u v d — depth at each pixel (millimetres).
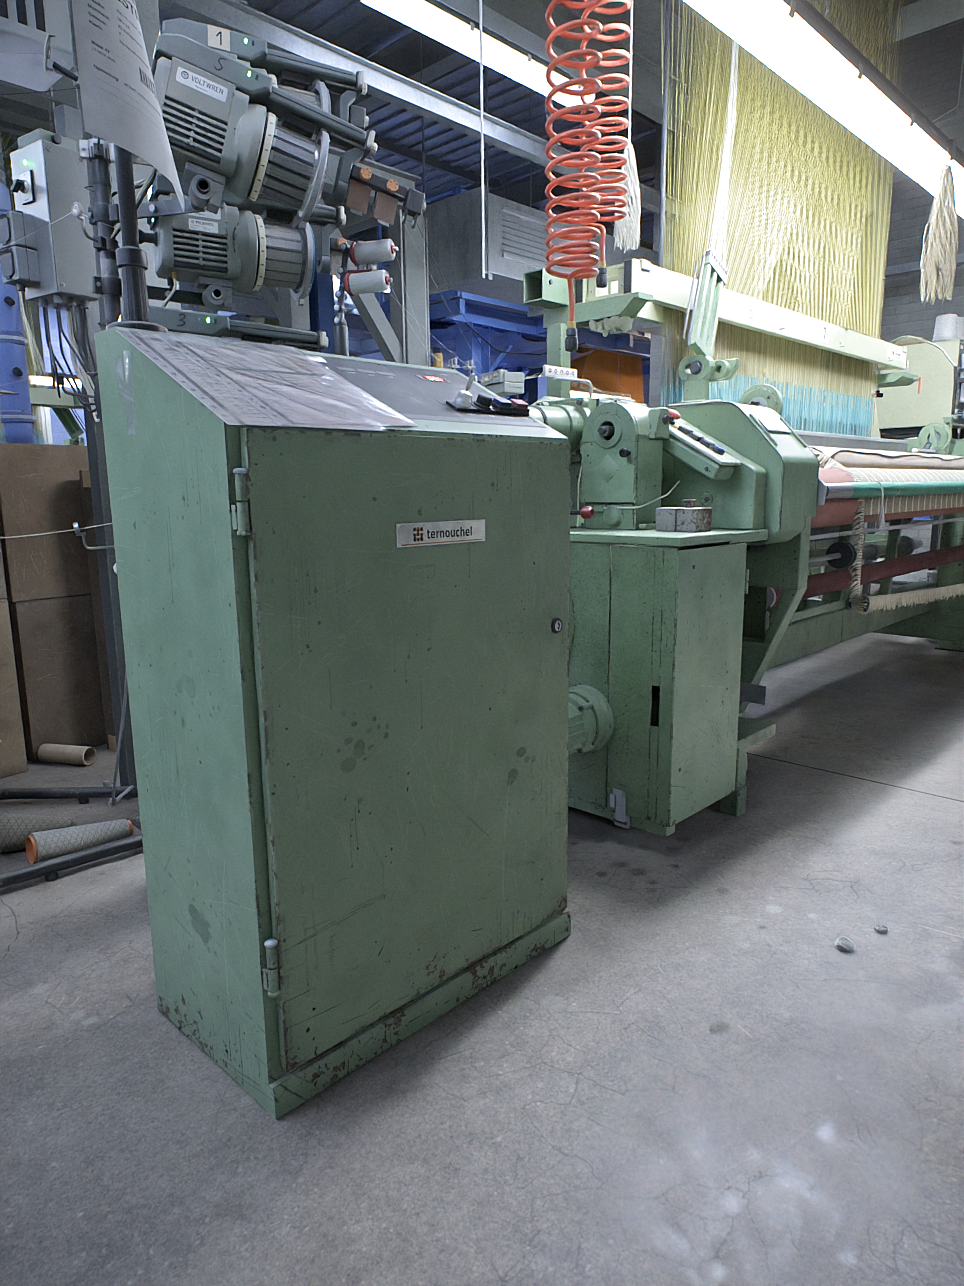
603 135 10447
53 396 5479
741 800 2169
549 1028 1329
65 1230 976
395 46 8038
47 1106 1173
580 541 1946
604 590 1924
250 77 1614
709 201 2802
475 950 1395
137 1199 1018
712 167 2816
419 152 10901
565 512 1425
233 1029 1192
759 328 3088
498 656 1346
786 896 1745
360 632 1136
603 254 2162
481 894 1388
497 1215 989
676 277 2654
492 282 6143
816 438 3338
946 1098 1169
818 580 2660
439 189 12221
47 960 1539
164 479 1097
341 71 1873
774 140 3174
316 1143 1101
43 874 1836
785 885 1793
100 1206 1008
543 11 4015
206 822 1157
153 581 1164
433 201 12834
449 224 5954
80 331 2122
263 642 1028
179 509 1080
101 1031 1335
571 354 10213
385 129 10237
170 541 1111
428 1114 1150
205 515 1036
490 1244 952
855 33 3326
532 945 1516
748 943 1569
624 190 2112
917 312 6941
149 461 1120
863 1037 1299
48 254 1964
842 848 1971
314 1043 1166
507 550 1331
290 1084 1150
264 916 1101
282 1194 1022
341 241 2027
